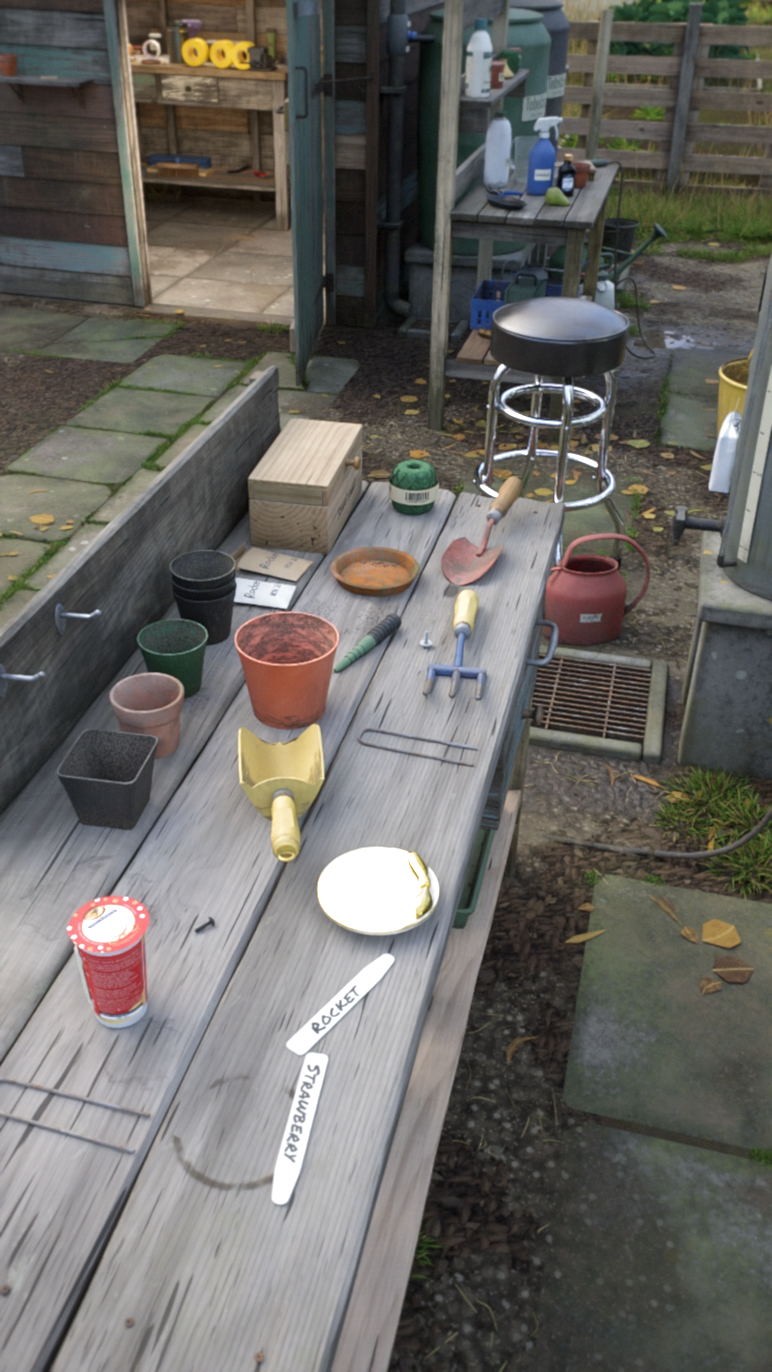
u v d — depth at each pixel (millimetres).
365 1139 1009
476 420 4702
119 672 1611
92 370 5116
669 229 7397
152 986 1146
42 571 3581
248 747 1408
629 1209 1857
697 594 3529
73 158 5598
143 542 1625
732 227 7493
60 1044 1088
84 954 1050
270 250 6916
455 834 1342
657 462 4369
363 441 4499
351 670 1626
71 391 4897
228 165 7786
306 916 1229
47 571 3582
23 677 1290
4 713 1325
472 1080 2055
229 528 1960
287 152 4474
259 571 1845
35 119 5548
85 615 1403
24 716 1369
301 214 4720
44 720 1418
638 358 5373
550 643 1887
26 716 1374
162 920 1219
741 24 12471
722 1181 1902
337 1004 1128
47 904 1238
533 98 5277
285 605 1761
